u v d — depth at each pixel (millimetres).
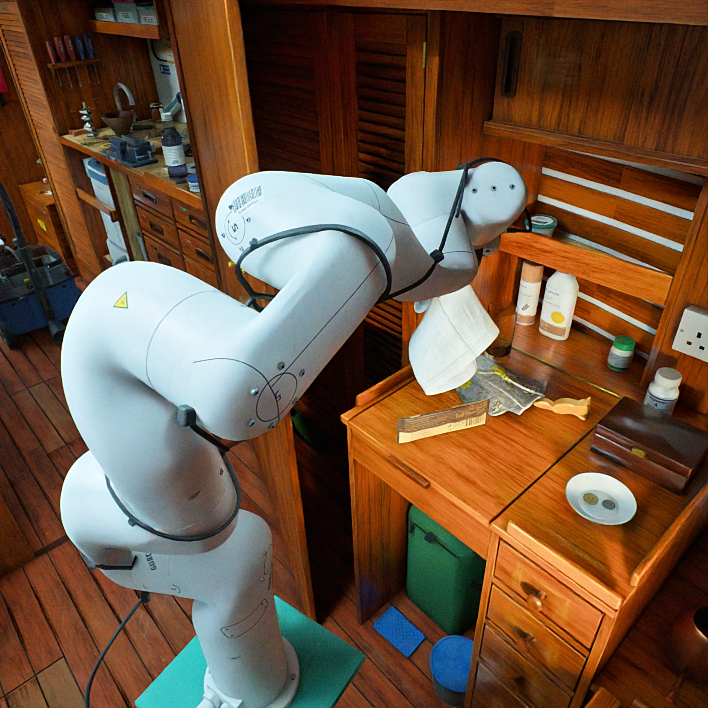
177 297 379
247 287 437
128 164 2185
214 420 352
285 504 1451
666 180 1077
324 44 1142
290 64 1247
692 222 988
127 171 2179
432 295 603
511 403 1128
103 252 3007
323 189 413
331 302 375
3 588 1709
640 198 1141
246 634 622
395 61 1033
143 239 2413
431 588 1500
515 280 1442
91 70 2628
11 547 1722
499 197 624
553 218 1283
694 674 892
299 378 380
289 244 392
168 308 373
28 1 2371
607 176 1183
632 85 897
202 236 1968
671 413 1086
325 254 370
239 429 360
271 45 1278
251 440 2207
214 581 561
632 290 1119
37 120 2836
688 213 1065
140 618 1614
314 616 1528
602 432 1003
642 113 888
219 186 1262
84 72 2612
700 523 1052
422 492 1054
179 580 567
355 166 1218
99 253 2995
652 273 1075
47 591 1695
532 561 900
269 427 379
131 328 379
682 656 897
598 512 914
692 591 1030
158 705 735
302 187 411
